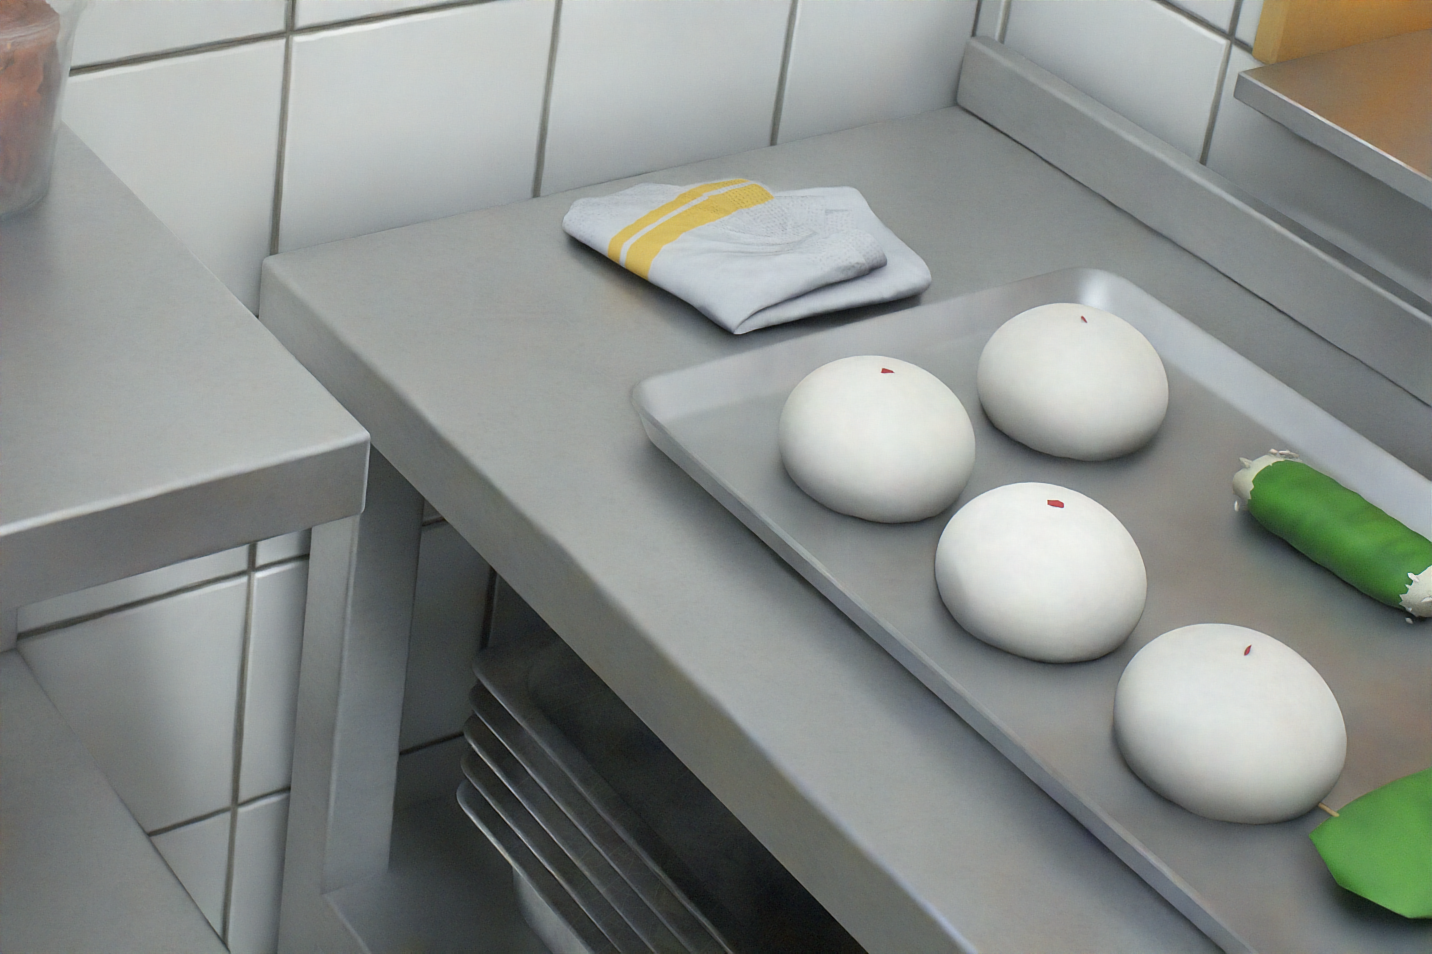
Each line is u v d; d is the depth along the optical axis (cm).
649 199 135.6
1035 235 139.4
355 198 136.0
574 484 116.4
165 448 98.6
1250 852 98.5
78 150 118.2
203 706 144.4
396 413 122.3
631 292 131.1
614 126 143.0
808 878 100.7
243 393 102.2
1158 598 111.9
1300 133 131.1
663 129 144.8
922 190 142.8
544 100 140.1
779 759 101.6
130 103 126.9
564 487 116.1
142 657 140.8
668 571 111.4
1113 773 101.9
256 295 135.2
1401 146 127.8
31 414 99.9
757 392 123.3
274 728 147.7
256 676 145.5
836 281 130.2
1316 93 132.3
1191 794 99.4
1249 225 135.1
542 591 113.8
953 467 114.7
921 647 107.7
